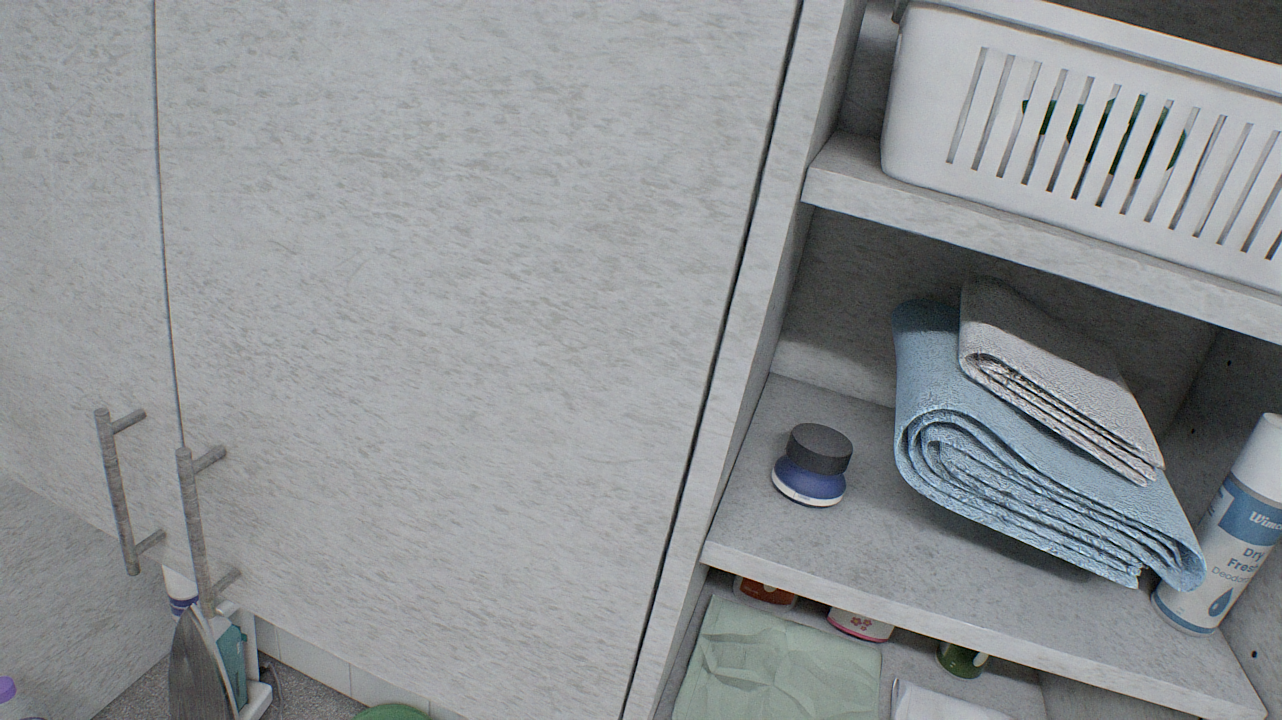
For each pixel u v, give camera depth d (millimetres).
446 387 445
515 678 527
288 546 555
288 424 503
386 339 447
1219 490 413
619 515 440
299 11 383
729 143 341
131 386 551
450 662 543
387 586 533
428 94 379
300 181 424
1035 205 343
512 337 417
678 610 454
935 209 334
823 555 448
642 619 466
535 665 514
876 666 651
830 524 479
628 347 397
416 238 413
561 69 352
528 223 389
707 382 396
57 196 502
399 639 553
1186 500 526
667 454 414
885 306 632
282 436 510
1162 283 312
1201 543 416
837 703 612
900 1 347
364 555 528
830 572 433
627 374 403
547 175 375
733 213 353
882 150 407
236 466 540
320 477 512
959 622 410
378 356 453
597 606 473
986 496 407
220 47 408
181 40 415
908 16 337
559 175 373
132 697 1044
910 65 340
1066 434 404
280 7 386
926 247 602
